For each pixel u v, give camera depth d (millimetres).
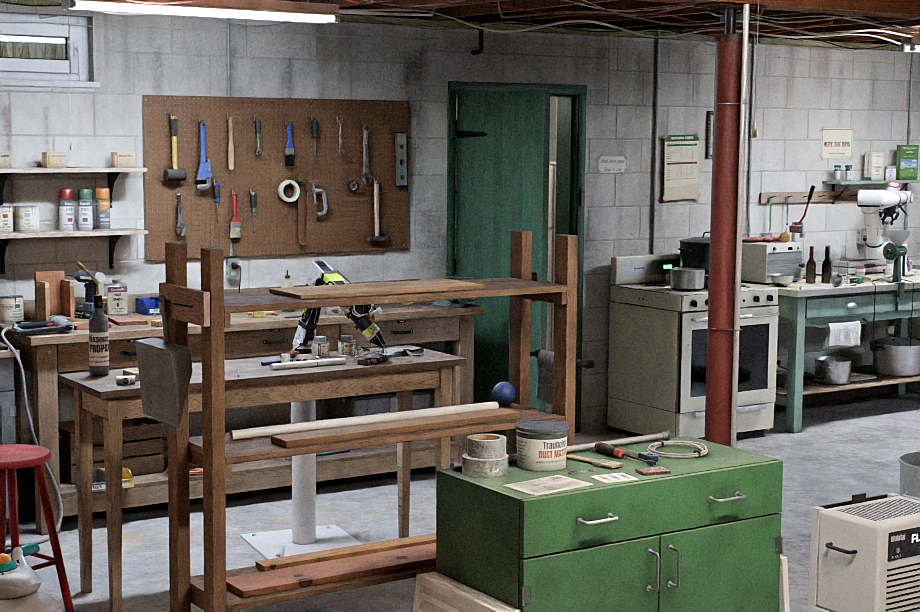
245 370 6015
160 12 6297
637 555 3990
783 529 6996
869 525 4681
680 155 9421
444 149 8486
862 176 10374
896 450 8773
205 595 4062
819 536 4857
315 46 7977
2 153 7004
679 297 8658
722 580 4171
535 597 3814
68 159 7308
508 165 8085
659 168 9369
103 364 5843
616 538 3944
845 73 10184
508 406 4773
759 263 9440
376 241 8271
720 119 4691
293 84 7929
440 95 8435
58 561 5653
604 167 9124
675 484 4039
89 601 5849
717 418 4790
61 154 7159
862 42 10416
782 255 9705
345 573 4275
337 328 7512
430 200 8469
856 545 4727
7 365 6655
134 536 6780
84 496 5898
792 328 9184
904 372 10005
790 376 9220
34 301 7264
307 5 6670
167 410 4076
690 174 9483
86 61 7380
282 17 6595
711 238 4753
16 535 5790
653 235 9371
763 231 9913
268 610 5752
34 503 7366
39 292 7048
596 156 9086
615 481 3973
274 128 7865
